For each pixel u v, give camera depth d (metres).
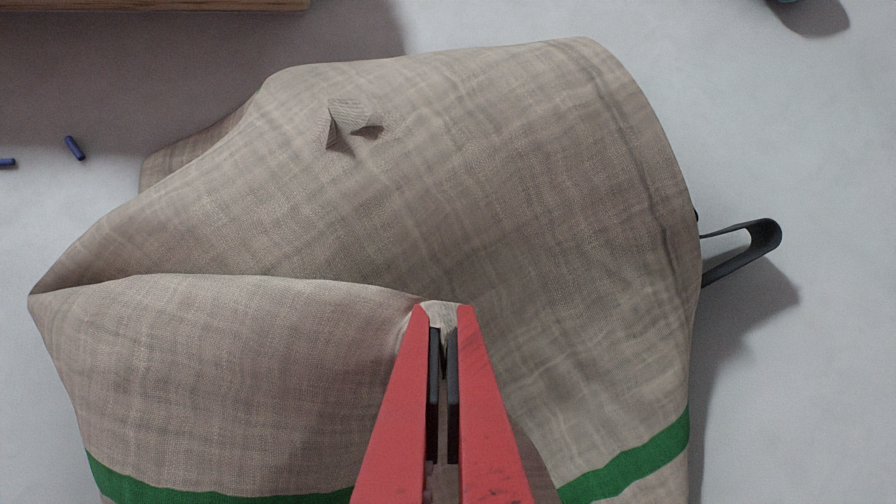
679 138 0.245
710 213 0.236
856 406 0.215
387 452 0.102
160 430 0.159
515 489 0.095
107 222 0.174
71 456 0.206
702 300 0.226
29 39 0.254
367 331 0.146
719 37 0.260
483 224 0.175
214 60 0.252
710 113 0.249
